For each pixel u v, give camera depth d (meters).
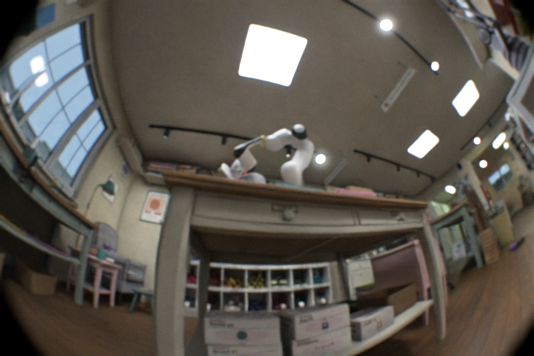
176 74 1.572
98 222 1.330
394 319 0.453
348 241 0.738
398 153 2.890
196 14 1.042
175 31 1.141
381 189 4.085
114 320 0.564
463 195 2.836
